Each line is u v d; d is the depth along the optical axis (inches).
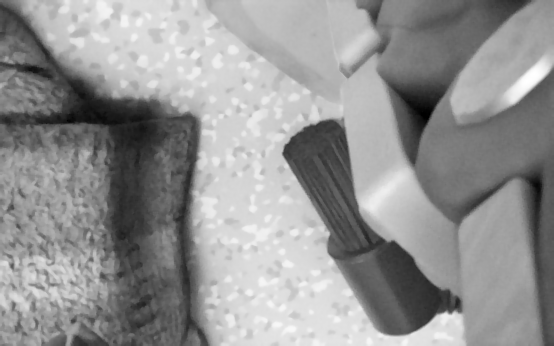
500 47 2.37
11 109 14.48
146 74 16.22
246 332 18.14
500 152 2.13
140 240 15.98
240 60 16.38
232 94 16.56
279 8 13.40
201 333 17.75
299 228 17.59
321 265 17.90
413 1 3.16
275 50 13.76
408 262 17.00
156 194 16.36
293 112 16.83
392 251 16.80
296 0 13.35
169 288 16.31
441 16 3.04
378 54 3.24
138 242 15.90
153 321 15.71
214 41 16.20
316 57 13.71
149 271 15.98
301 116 16.88
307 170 16.21
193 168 16.90
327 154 16.12
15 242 13.89
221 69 16.38
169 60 16.20
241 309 17.97
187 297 16.74
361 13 3.65
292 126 16.91
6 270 13.83
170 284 16.37
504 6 2.92
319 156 16.09
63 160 14.12
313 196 16.51
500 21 2.82
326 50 13.67
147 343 15.49
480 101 2.25
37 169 13.99
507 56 2.34
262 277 17.81
